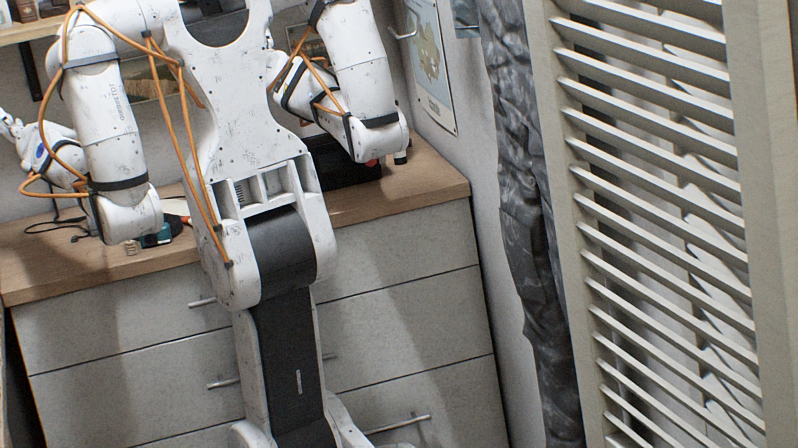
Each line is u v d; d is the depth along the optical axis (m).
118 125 2.498
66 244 3.160
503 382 3.270
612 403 1.627
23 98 3.312
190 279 3.051
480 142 2.971
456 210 3.143
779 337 1.225
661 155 1.339
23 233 3.276
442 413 3.266
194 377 3.111
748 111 1.177
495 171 2.913
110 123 2.493
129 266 2.998
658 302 1.423
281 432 2.875
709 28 1.396
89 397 3.070
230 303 2.704
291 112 2.967
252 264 2.659
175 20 2.582
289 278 2.705
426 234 3.143
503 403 3.317
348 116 2.736
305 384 2.861
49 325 3.009
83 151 2.523
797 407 1.233
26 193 2.586
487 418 3.295
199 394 3.124
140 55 3.345
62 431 3.077
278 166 2.694
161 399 3.108
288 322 2.786
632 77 1.354
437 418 3.267
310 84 2.925
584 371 1.636
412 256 3.149
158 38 2.586
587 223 1.561
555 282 2.355
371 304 3.158
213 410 3.141
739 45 1.163
